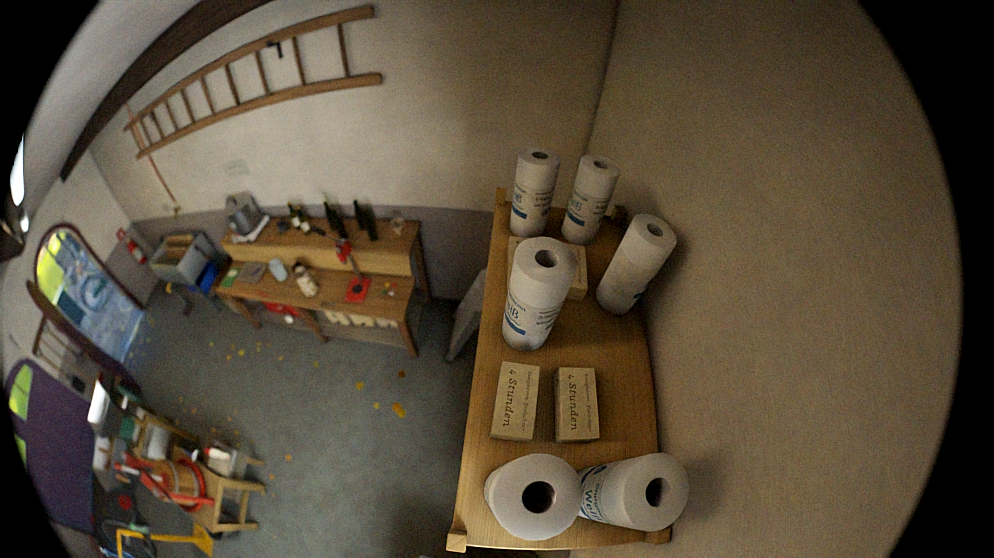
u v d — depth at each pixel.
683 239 0.589
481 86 1.252
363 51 1.090
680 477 0.299
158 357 2.259
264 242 1.967
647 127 0.746
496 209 0.971
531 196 0.761
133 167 1.457
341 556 1.537
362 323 2.459
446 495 1.900
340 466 1.962
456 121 1.434
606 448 0.559
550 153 0.719
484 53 1.101
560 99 1.255
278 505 1.692
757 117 0.295
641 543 0.489
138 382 2.012
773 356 0.295
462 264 2.429
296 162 1.685
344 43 1.012
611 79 1.015
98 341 2.160
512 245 0.806
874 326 0.112
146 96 0.900
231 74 1.052
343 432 2.122
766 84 0.244
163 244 2.217
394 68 1.182
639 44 0.693
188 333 2.496
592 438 0.527
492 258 0.847
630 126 0.875
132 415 1.168
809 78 0.144
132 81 0.423
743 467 0.296
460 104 1.347
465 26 0.988
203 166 1.635
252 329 2.595
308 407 2.211
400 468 1.999
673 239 0.553
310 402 2.238
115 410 0.966
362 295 2.016
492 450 0.562
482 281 2.020
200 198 1.936
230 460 1.606
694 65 0.438
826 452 0.148
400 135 1.525
